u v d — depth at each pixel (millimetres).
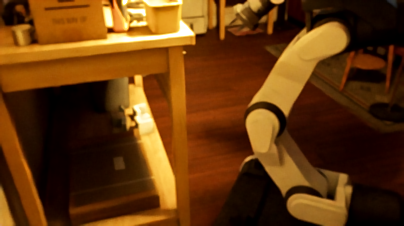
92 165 1557
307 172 1305
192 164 1980
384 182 1824
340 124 2314
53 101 2384
